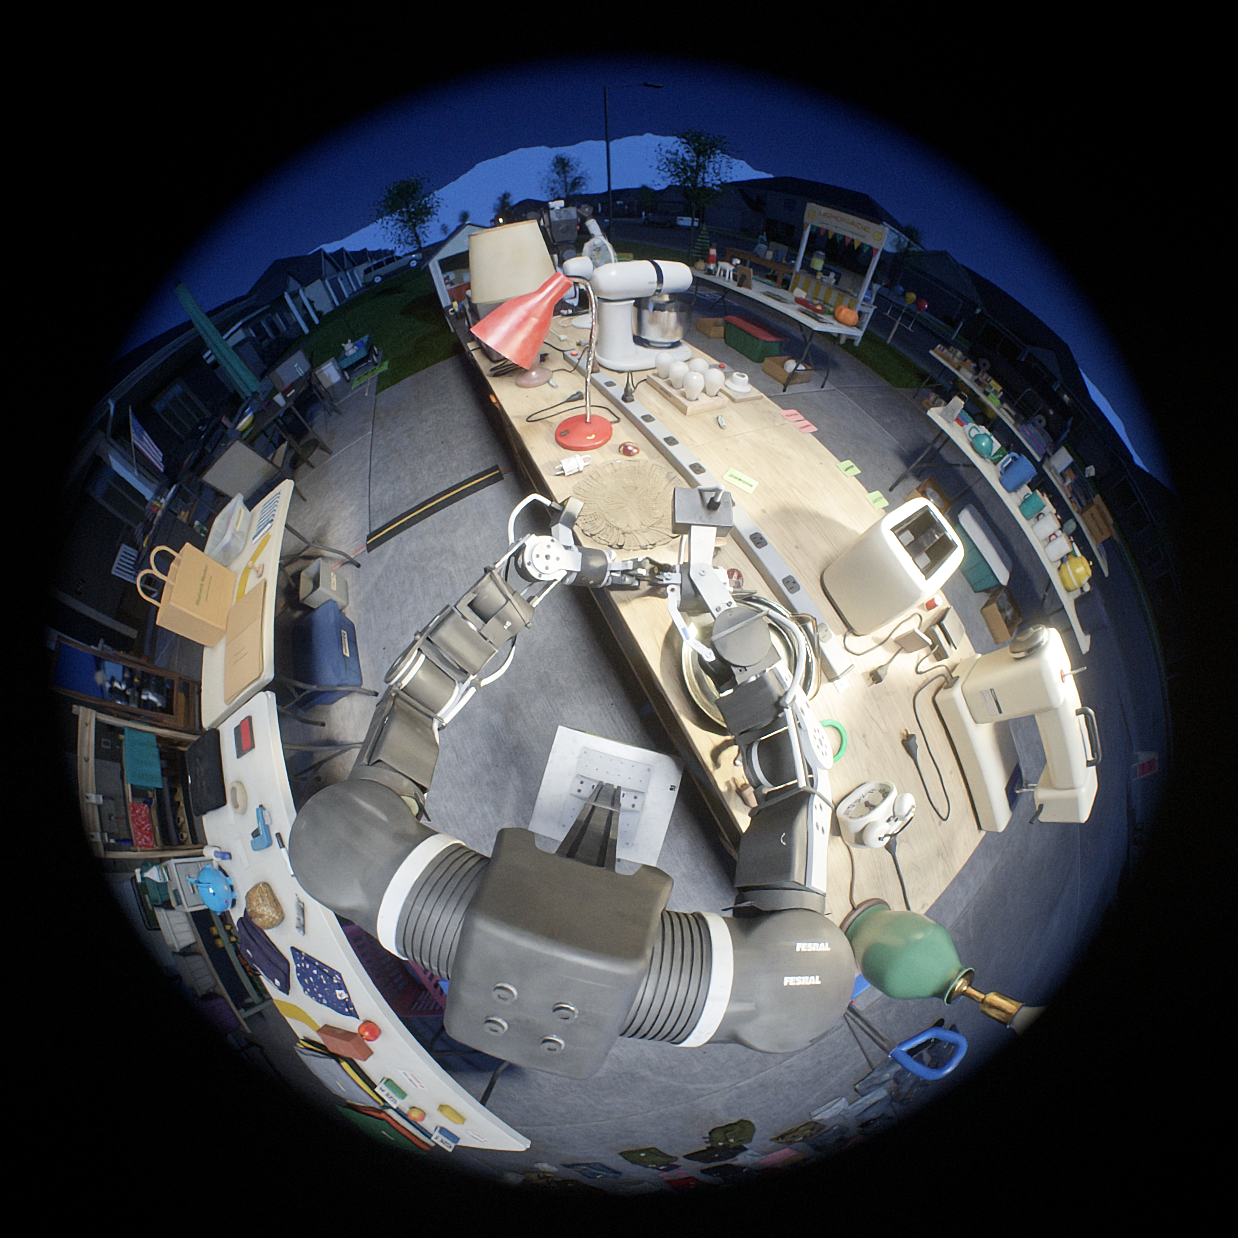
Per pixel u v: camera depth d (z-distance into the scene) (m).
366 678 1.387
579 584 0.444
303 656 1.209
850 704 0.490
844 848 0.399
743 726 0.304
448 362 2.577
